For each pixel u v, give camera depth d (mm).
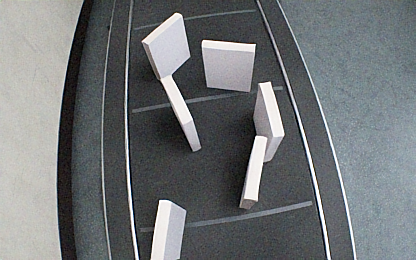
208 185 697
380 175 845
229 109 773
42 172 710
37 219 626
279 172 701
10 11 542
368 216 796
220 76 736
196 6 937
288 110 765
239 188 691
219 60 666
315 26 1100
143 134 756
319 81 992
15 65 600
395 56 1038
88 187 877
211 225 660
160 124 765
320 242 627
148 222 667
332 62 1024
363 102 953
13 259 459
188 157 727
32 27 683
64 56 937
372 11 1151
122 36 891
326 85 985
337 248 609
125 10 945
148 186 702
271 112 558
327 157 701
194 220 666
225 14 913
